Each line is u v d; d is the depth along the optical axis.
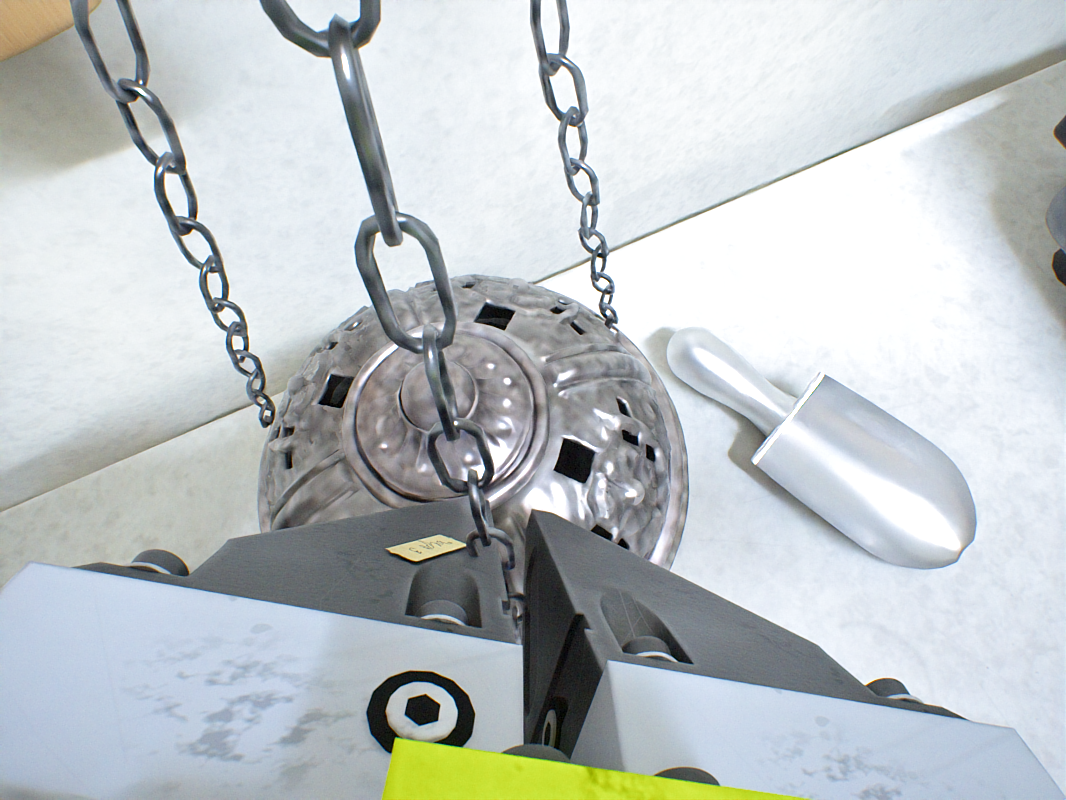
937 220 0.312
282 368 0.335
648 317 0.299
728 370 0.262
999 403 0.278
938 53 0.349
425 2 0.204
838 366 0.287
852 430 0.266
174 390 0.313
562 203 0.320
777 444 0.272
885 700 0.073
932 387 0.282
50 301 0.238
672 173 0.338
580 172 0.306
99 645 0.052
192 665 0.053
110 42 0.175
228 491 0.276
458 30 0.217
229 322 0.289
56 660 0.050
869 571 0.256
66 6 0.125
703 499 0.268
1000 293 0.297
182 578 0.065
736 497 0.268
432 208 0.283
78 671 0.050
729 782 0.055
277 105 0.212
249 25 0.187
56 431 0.301
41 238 0.215
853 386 0.283
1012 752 0.066
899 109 0.381
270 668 0.054
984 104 0.335
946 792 0.060
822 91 0.333
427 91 0.232
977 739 0.067
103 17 0.170
